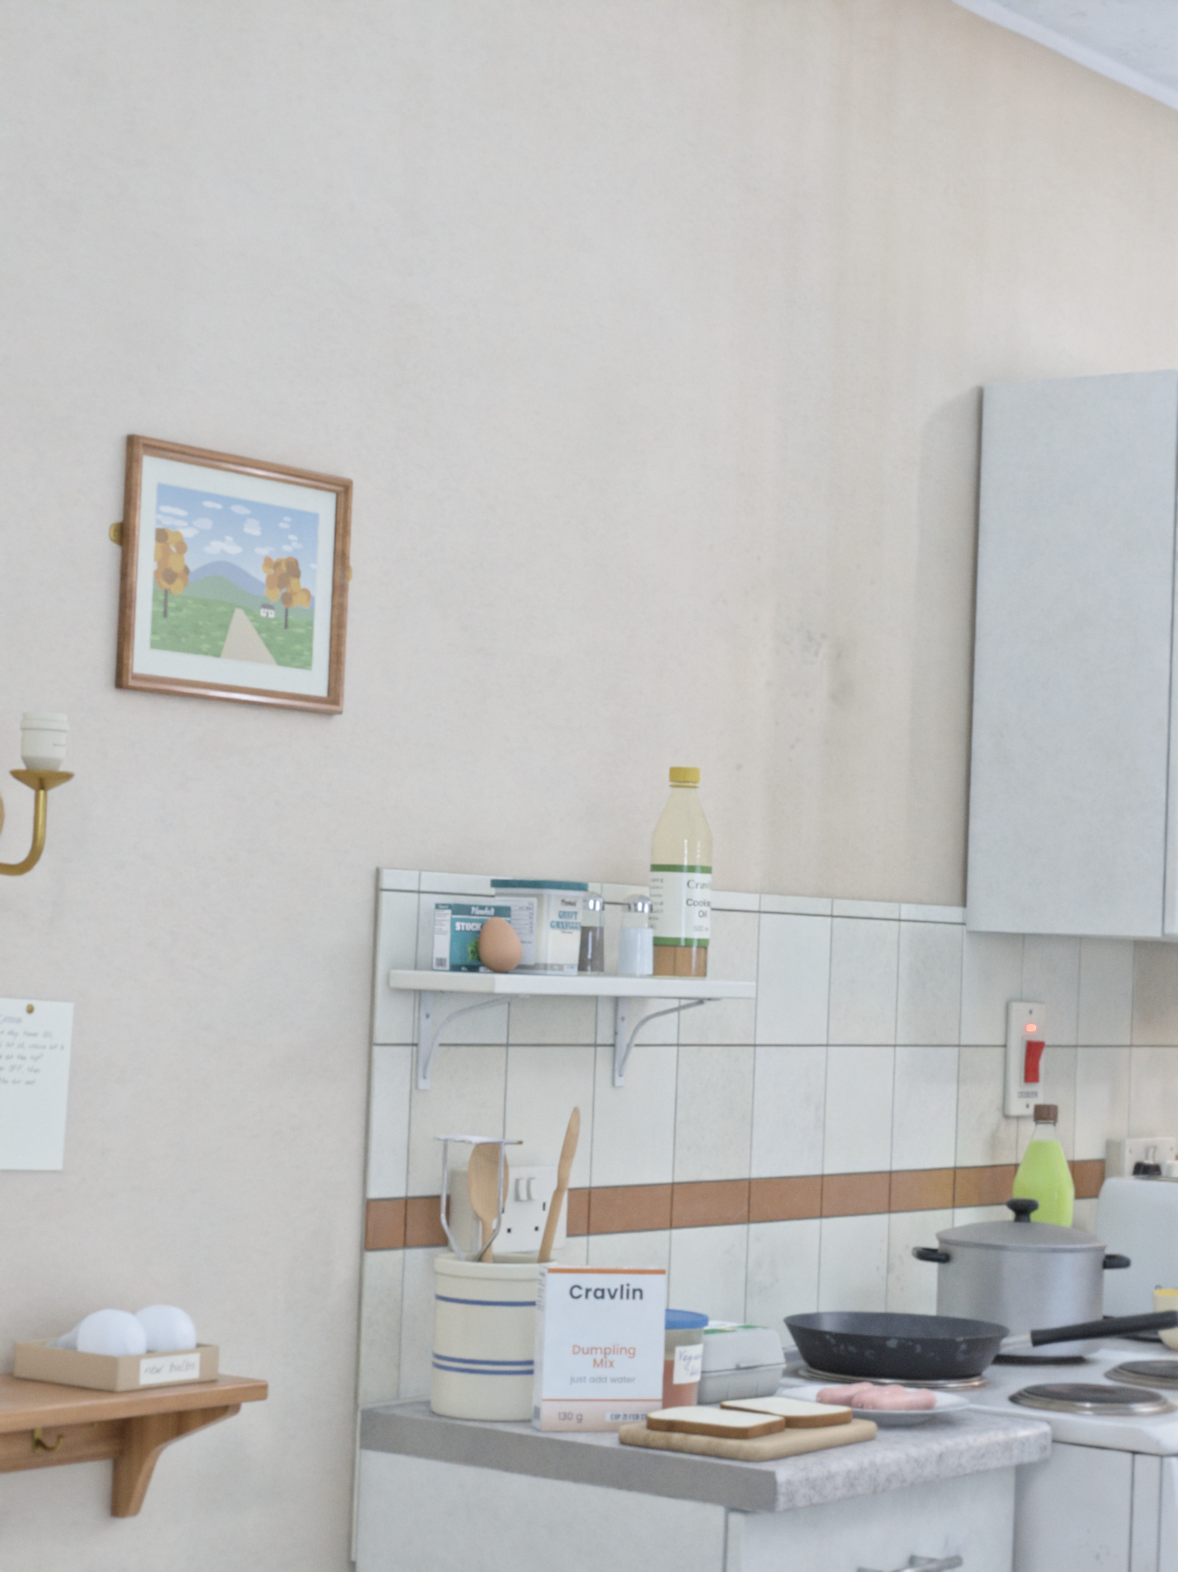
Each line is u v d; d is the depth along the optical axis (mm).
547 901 3346
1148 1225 4254
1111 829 4084
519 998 3477
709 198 3765
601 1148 3590
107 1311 2858
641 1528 3067
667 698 3701
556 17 3539
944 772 4174
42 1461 2926
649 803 3675
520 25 3490
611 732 3619
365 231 3293
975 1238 3867
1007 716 4181
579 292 3572
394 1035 3317
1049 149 4386
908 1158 4092
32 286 2937
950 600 4185
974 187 4232
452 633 3402
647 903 3500
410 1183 3337
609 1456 3091
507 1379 3230
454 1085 3392
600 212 3601
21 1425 2697
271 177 3184
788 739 3894
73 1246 2979
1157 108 4630
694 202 3741
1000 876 4173
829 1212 3950
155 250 3059
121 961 3027
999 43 4282
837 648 3978
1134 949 4560
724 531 3789
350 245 3276
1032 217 4350
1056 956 4385
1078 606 4131
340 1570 3267
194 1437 3103
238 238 3148
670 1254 3694
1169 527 4062
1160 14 4280
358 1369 3282
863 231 4023
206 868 3115
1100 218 4498
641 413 3662
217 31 3124
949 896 4185
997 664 4195
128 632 3016
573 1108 3551
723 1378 3423
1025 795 4159
